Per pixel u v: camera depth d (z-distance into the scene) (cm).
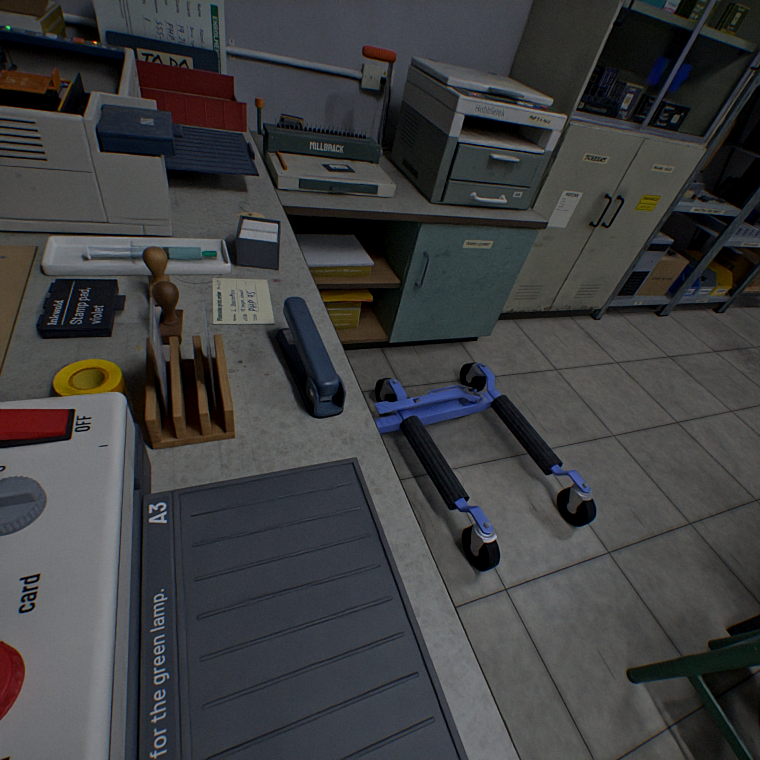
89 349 45.0
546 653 108.4
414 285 154.8
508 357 197.3
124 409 29.5
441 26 154.2
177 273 57.3
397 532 37.7
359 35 147.7
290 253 68.0
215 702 23.3
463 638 32.7
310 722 23.7
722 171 255.1
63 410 27.1
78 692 18.3
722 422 197.0
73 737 17.3
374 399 159.4
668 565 135.1
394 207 133.0
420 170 144.6
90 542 22.6
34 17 99.0
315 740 23.2
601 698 103.8
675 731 102.1
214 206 73.8
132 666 23.6
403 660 26.8
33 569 21.2
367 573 30.1
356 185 130.0
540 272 197.2
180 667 24.0
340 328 168.3
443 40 157.5
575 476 133.7
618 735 99.0
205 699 23.4
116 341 46.7
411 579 35.0
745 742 103.7
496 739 28.6
